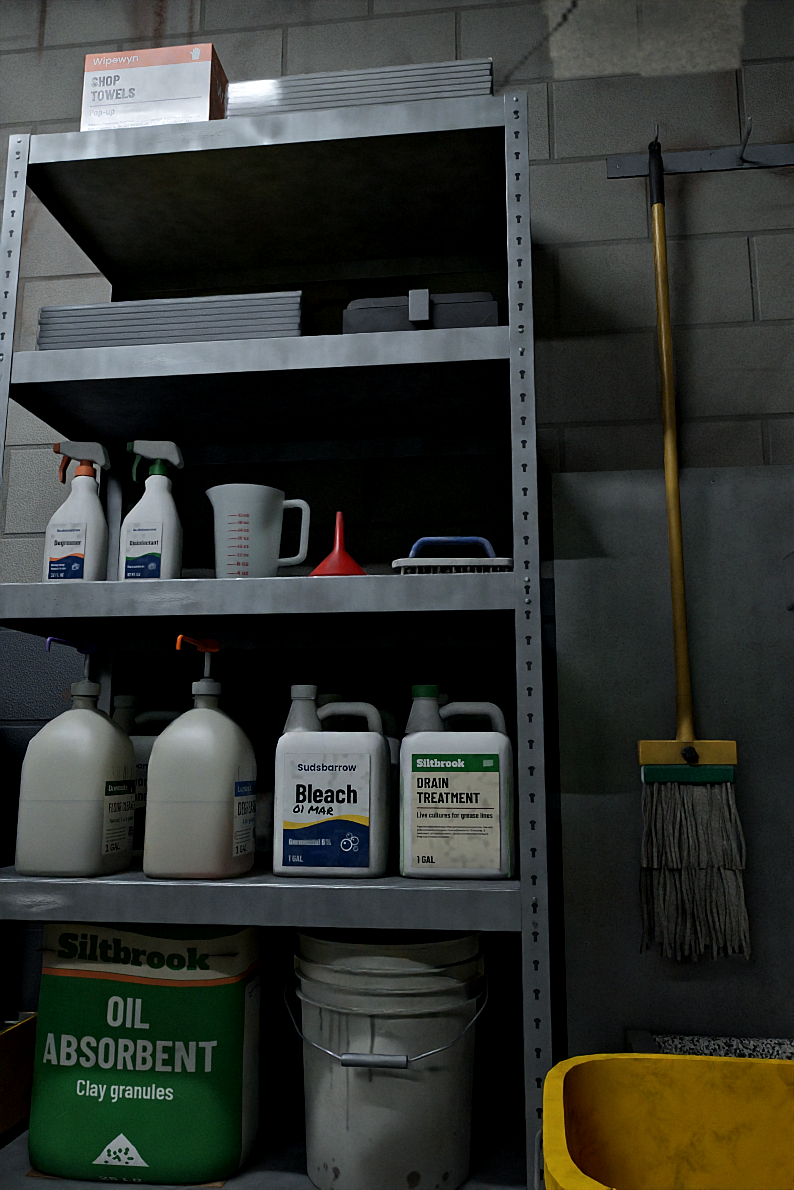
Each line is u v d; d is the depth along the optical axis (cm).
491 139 159.3
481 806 139.0
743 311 187.8
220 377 160.0
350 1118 134.1
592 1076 98.0
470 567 147.5
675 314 189.5
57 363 151.9
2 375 152.4
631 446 185.7
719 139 195.1
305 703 147.7
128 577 151.7
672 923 162.1
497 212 180.7
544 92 202.1
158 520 153.0
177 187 172.9
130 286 203.9
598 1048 166.5
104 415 177.9
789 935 166.0
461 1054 139.6
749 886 168.3
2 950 183.0
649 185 188.9
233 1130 140.7
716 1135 96.7
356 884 132.9
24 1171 142.9
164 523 152.9
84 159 158.4
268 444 193.3
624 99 199.4
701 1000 165.9
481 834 138.2
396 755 162.8
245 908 132.6
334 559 147.3
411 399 169.7
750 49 197.9
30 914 136.2
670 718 175.2
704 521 181.0
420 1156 133.3
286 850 140.3
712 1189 95.5
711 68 198.1
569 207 196.5
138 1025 142.0
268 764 183.2
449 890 129.6
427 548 187.0
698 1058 99.1
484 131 157.3
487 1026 169.6
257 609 140.3
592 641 179.5
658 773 166.0
